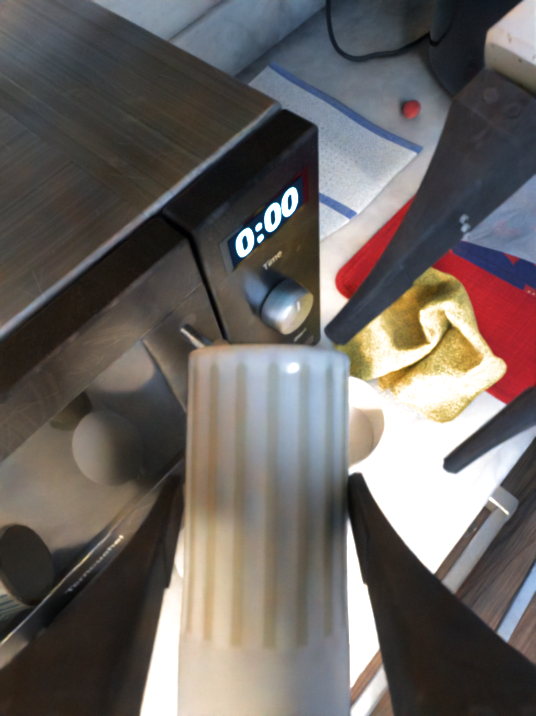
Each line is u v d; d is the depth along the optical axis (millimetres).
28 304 288
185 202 315
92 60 381
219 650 155
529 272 600
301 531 157
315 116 751
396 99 758
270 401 158
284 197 350
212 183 320
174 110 349
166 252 299
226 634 154
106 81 369
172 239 303
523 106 159
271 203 343
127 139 341
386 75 783
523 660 108
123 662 109
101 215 313
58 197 323
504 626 1135
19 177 334
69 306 288
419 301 578
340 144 722
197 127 340
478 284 605
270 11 787
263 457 157
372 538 145
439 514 498
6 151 345
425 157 704
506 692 101
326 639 158
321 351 165
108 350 306
